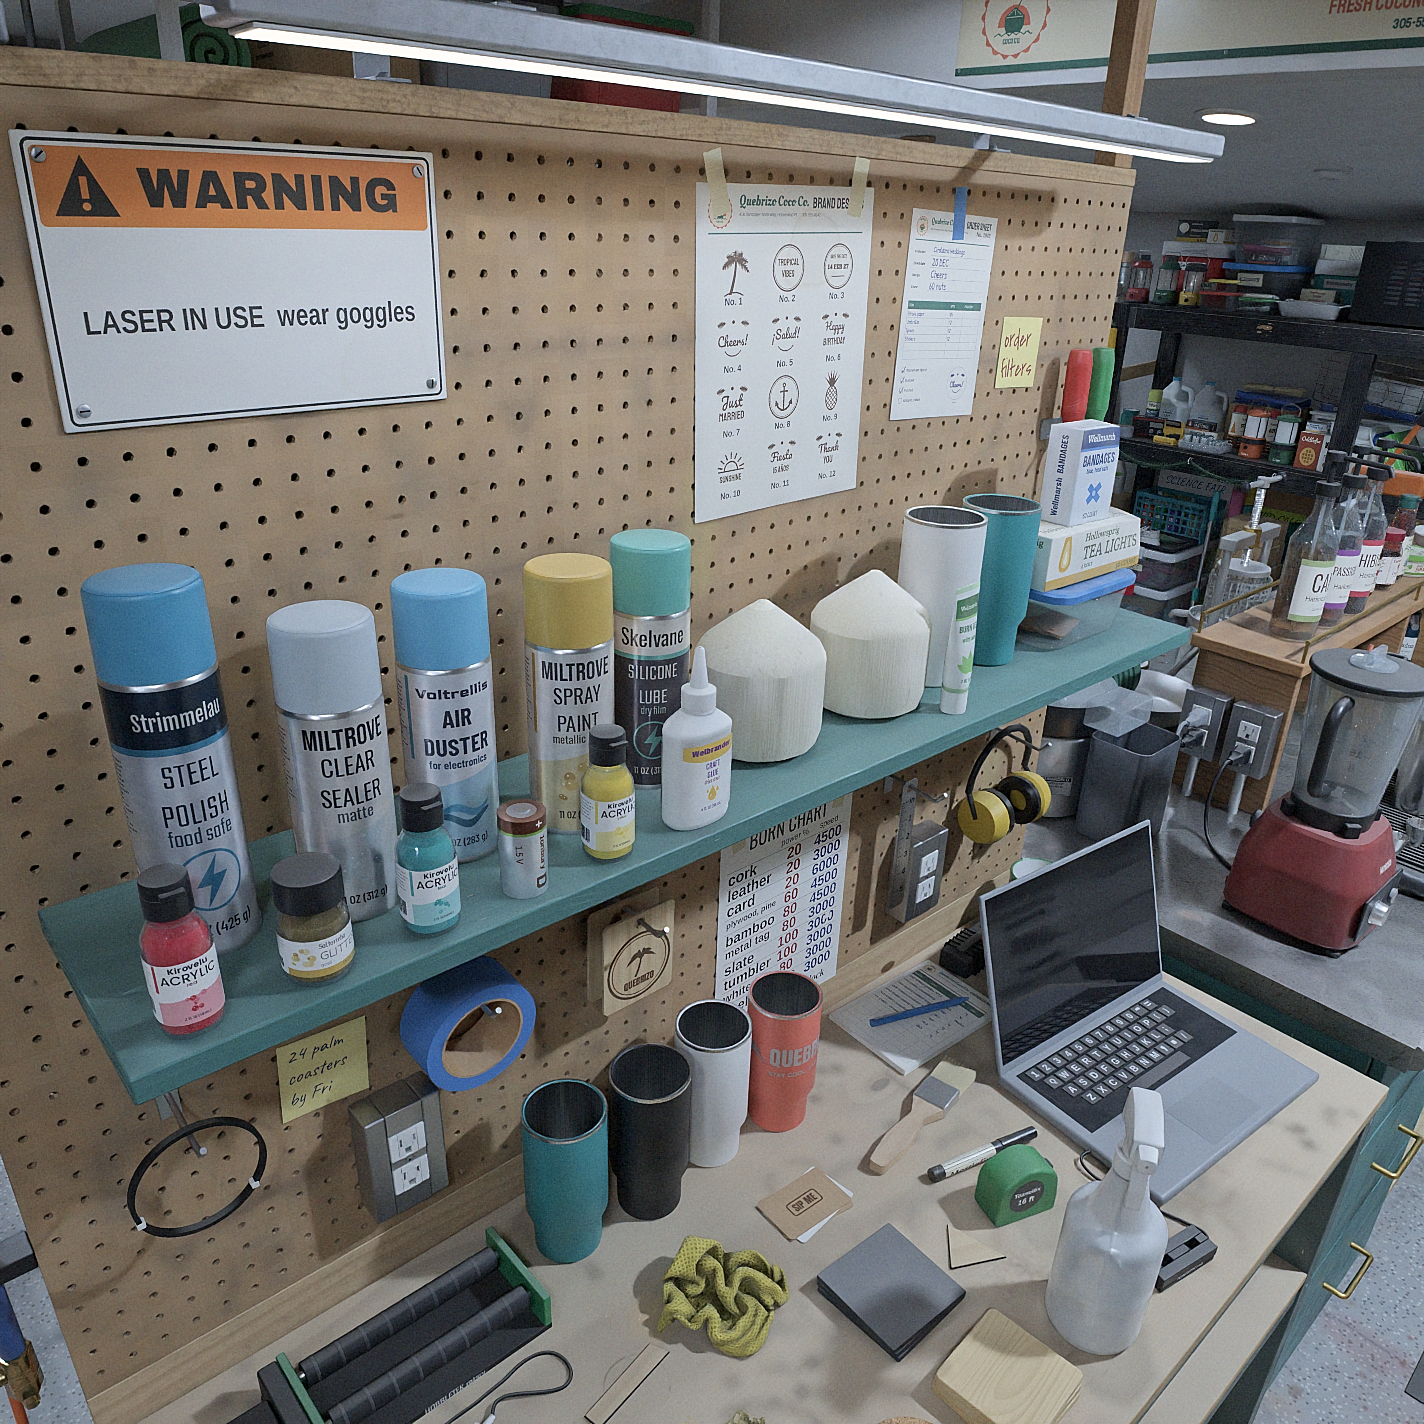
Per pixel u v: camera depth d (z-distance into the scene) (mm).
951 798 1455
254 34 513
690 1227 1094
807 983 1201
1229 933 1556
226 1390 920
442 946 688
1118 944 1399
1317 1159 1197
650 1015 1178
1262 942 1538
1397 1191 2288
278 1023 622
